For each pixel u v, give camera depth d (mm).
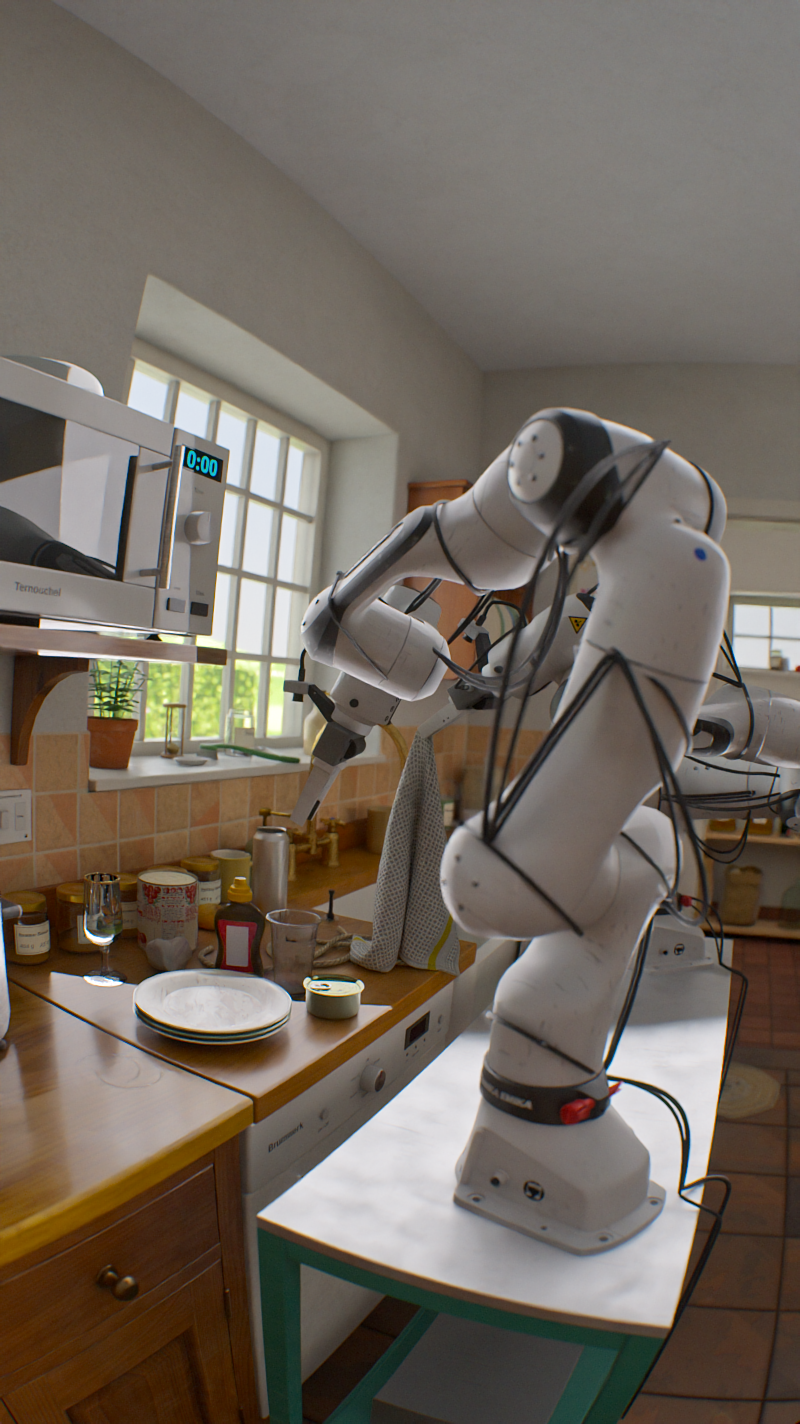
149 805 1377
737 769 1170
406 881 1171
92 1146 559
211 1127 639
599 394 2600
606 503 495
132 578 822
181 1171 623
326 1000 928
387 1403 657
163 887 1103
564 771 566
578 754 562
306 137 1380
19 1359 387
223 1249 678
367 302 1967
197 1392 618
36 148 896
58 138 929
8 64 761
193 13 895
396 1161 662
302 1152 820
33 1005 838
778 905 4003
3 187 868
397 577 800
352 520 2271
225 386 1823
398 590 983
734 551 4172
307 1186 605
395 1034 1043
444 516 752
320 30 983
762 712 959
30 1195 459
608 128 1234
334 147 1423
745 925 3864
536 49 1000
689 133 1179
